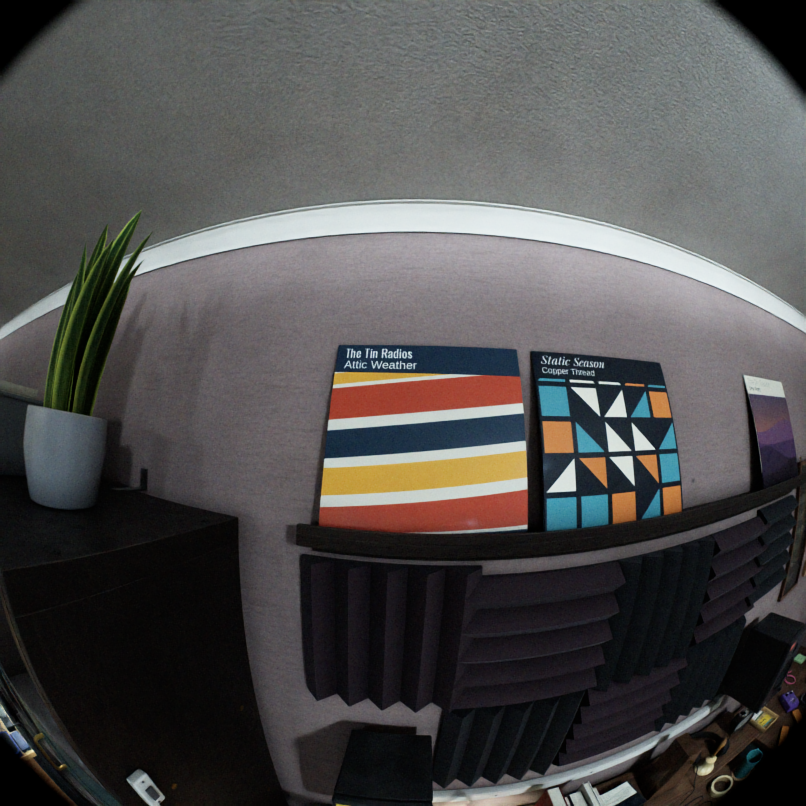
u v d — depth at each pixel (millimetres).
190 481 503
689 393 453
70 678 78
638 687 306
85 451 268
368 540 382
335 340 527
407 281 538
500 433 449
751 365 441
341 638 405
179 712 189
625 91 187
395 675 390
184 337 561
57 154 188
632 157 301
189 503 495
